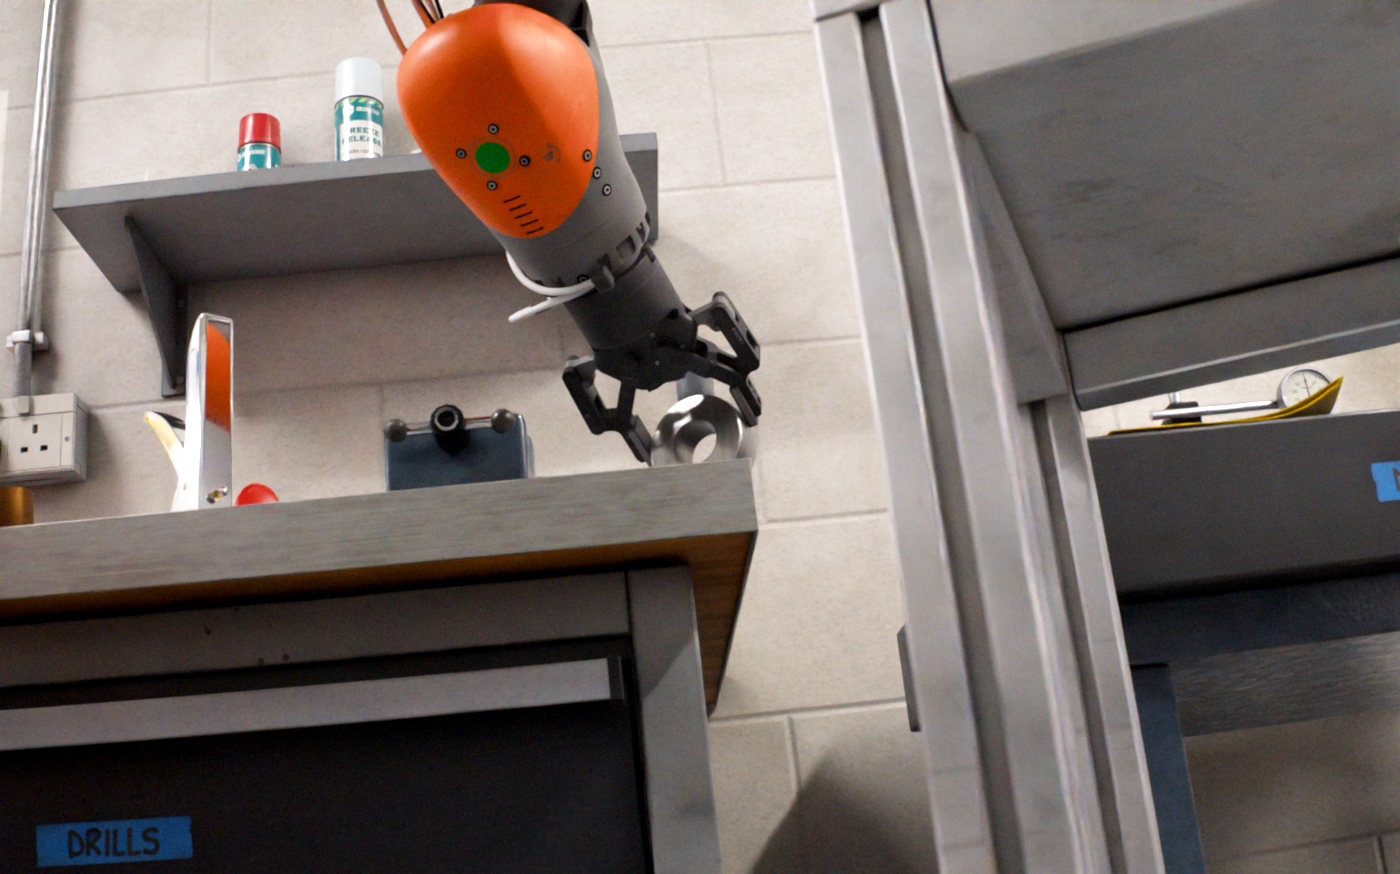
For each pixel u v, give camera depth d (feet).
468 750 2.856
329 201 4.853
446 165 3.134
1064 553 2.513
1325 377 4.624
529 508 2.813
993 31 1.559
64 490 5.044
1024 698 1.358
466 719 2.875
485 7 3.057
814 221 5.454
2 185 5.429
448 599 2.925
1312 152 2.048
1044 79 1.567
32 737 2.726
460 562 2.853
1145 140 1.973
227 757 2.836
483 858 2.789
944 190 1.524
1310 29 1.512
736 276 5.373
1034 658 1.364
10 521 2.838
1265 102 1.901
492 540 2.791
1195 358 2.502
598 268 3.288
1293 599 2.961
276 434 5.132
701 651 3.980
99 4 5.704
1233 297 2.505
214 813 2.800
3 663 2.854
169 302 5.175
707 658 4.088
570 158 3.134
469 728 2.869
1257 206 2.202
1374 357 5.341
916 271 1.536
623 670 2.915
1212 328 2.505
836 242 5.428
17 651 2.863
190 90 5.578
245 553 2.769
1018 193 2.089
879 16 1.640
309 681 2.891
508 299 5.320
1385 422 2.988
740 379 3.556
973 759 1.360
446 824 2.808
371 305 5.300
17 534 2.768
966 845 1.341
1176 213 2.200
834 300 5.352
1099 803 2.364
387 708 2.767
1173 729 2.896
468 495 2.819
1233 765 4.840
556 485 2.830
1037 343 2.313
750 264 5.390
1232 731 4.877
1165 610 2.948
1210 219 2.231
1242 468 2.947
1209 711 3.920
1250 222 2.255
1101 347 2.568
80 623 2.886
